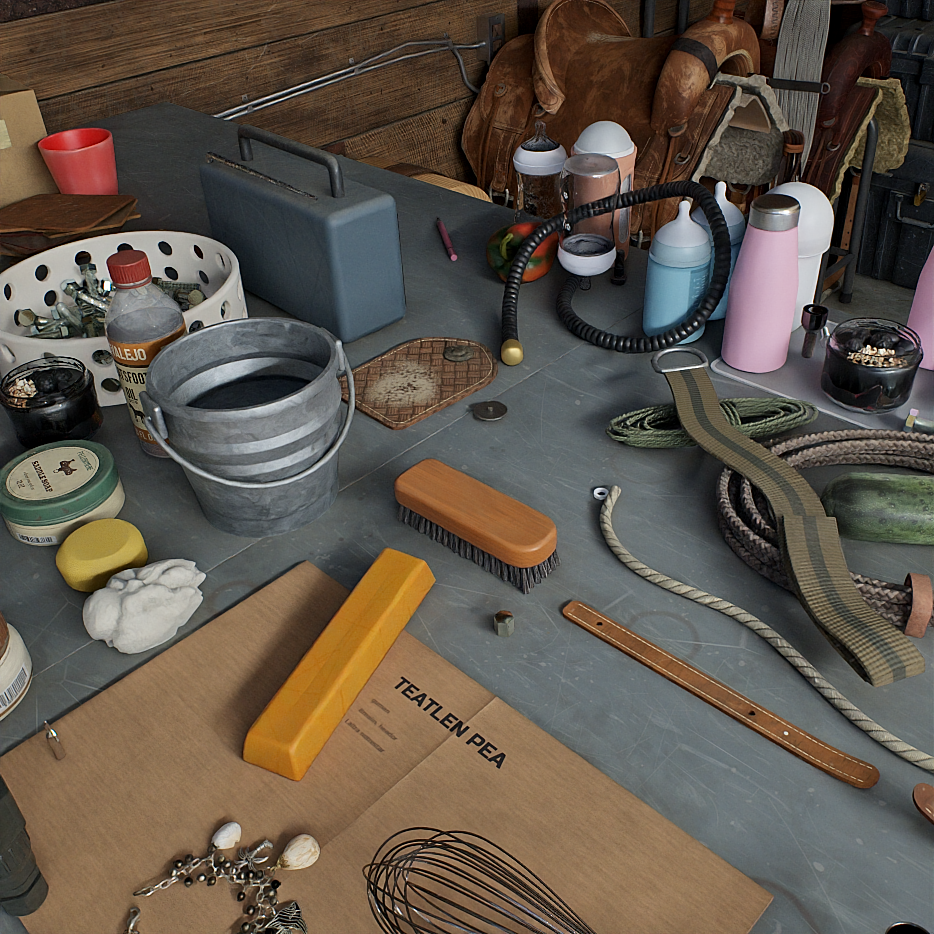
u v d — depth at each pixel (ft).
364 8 7.224
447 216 4.452
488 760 1.995
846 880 1.764
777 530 2.399
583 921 1.601
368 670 2.175
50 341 3.066
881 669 2.020
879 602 2.243
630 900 1.738
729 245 3.209
